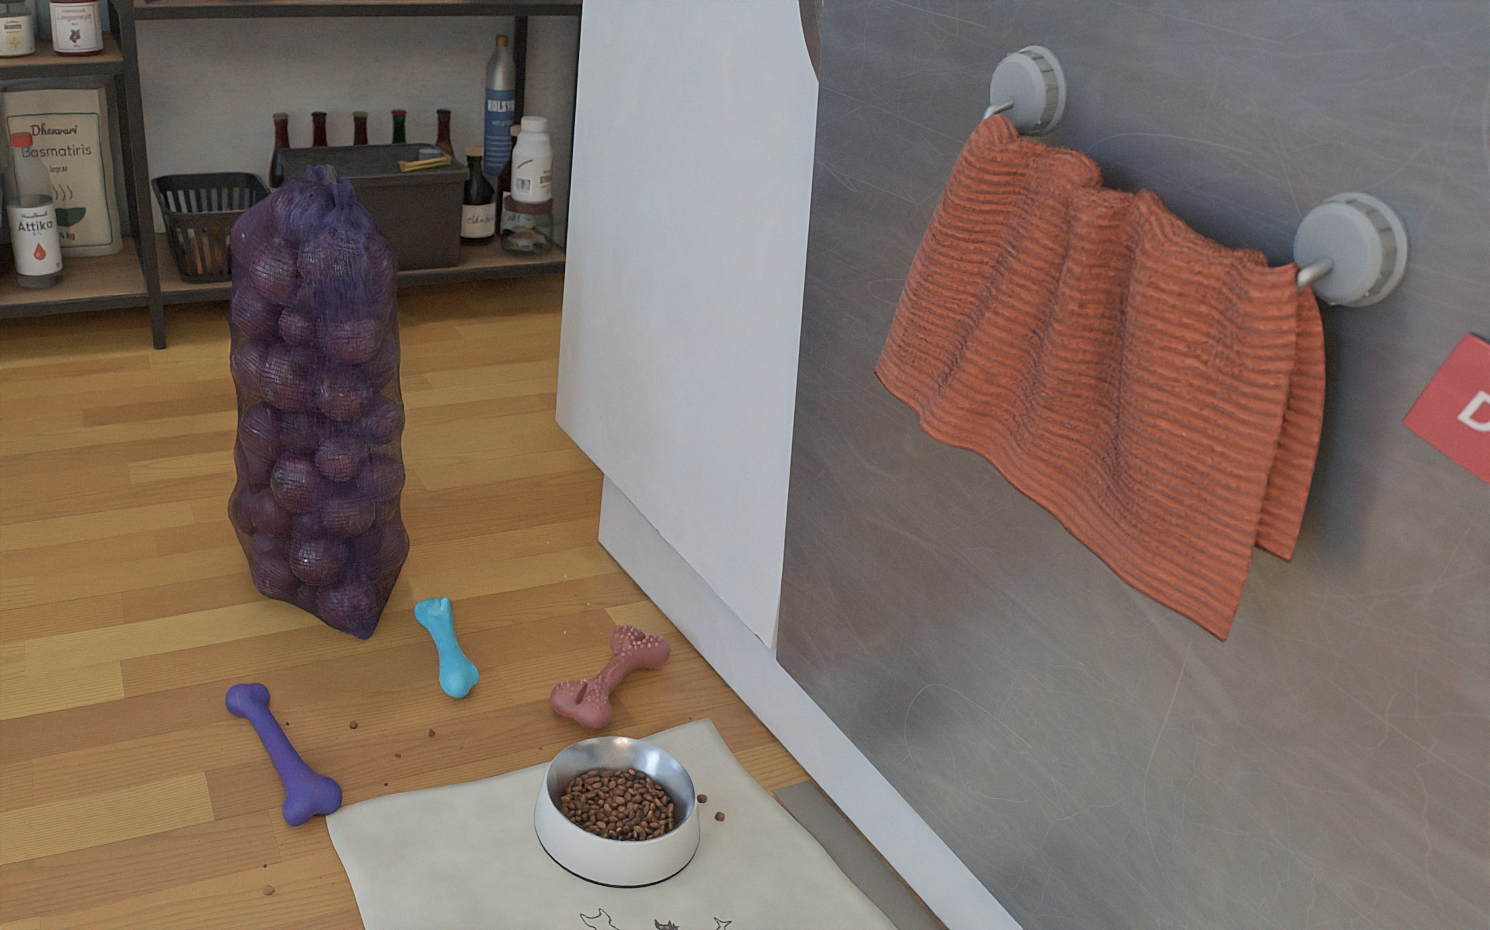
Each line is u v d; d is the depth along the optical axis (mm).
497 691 1205
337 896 960
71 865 975
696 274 1051
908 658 822
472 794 1068
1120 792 643
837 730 1054
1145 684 609
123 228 2257
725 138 976
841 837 1038
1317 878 516
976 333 594
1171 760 600
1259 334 445
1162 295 477
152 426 1729
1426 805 458
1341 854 501
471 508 1546
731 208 981
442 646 1229
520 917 941
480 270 2139
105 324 2090
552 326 2174
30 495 1532
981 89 629
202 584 1361
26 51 1786
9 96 1957
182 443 1683
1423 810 460
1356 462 459
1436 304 412
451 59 2332
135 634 1270
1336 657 487
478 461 1669
